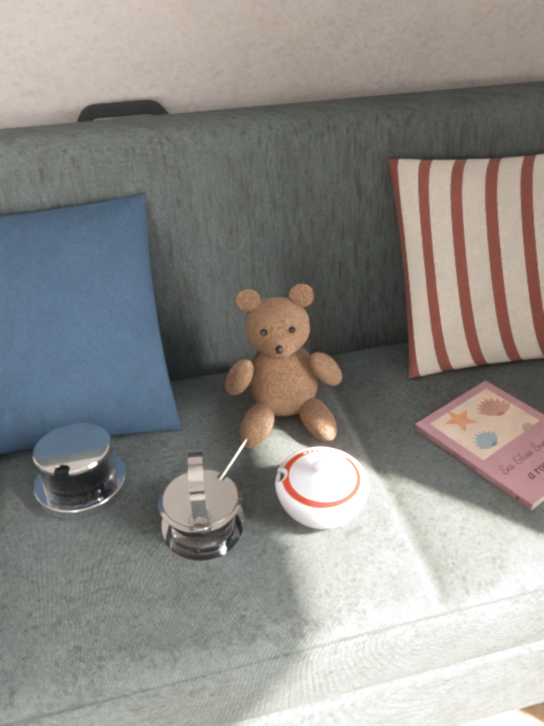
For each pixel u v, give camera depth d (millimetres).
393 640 880
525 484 1019
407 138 1241
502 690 1054
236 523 977
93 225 1098
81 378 1069
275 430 1141
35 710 788
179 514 919
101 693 803
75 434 1016
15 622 860
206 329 1313
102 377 1078
